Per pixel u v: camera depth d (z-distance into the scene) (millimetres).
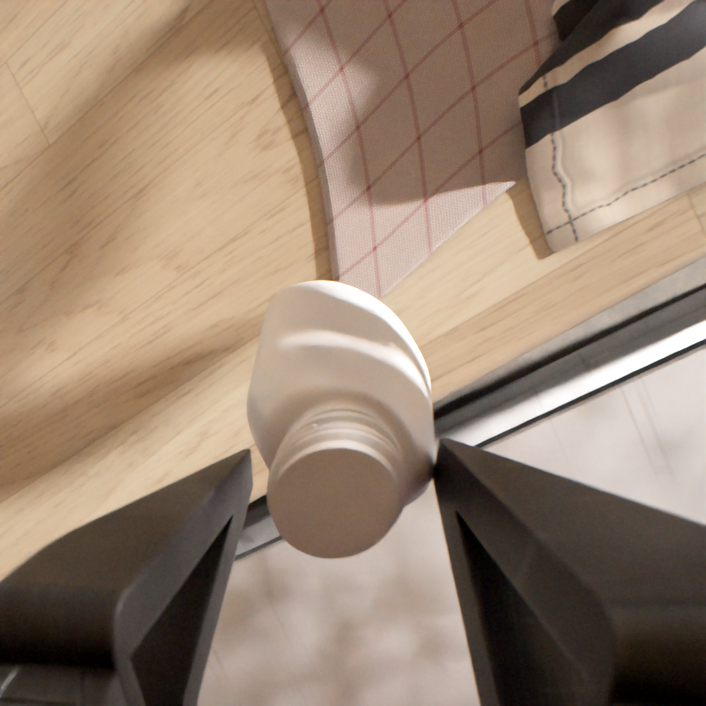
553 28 226
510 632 101
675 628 60
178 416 301
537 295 248
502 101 236
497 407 852
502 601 104
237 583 339
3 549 347
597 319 915
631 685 61
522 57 231
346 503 107
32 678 83
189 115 269
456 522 115
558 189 236
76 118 282
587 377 814
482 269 251
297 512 110
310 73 251
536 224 243
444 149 245
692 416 263
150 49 267
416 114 245
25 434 326
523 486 94
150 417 305
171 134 272
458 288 255
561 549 74
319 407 121
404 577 313
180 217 279
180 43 263
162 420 304
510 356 256
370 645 326
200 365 292
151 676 115
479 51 234
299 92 254
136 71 270
